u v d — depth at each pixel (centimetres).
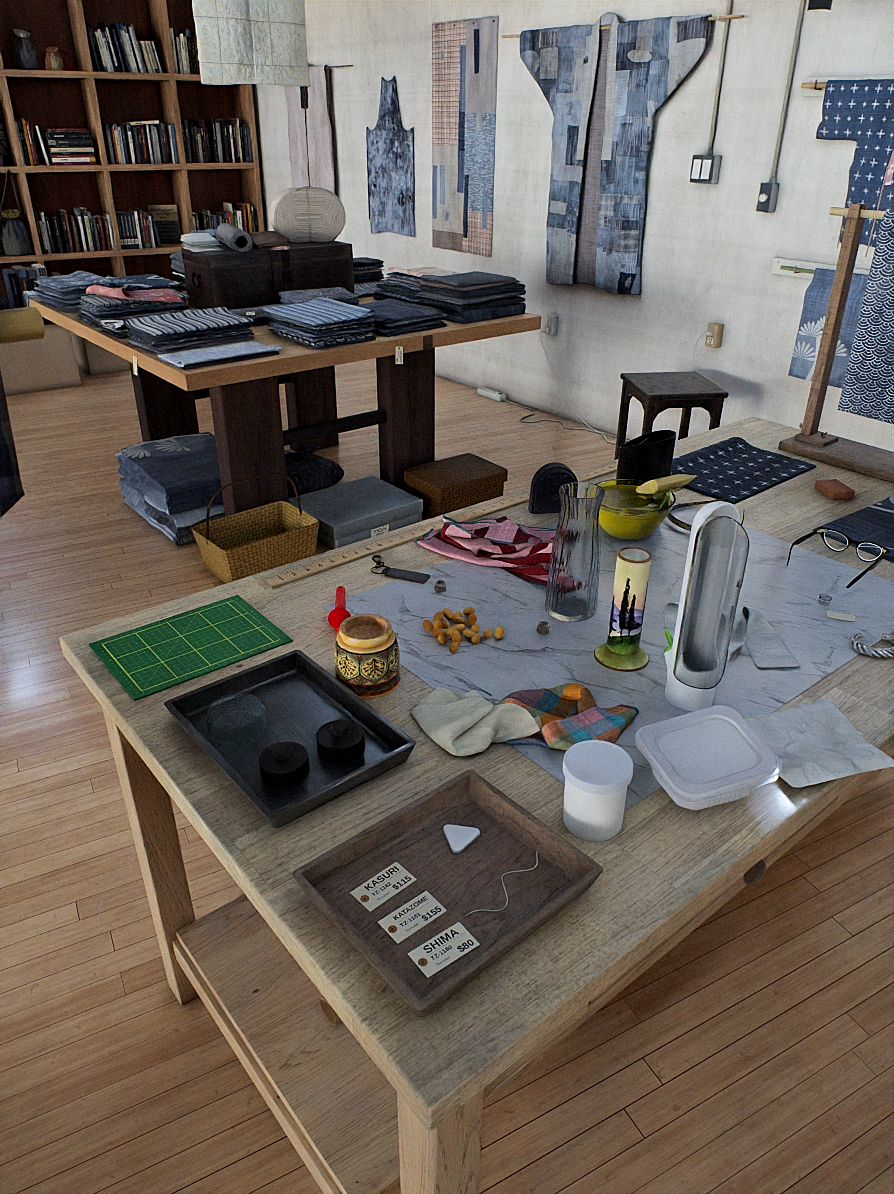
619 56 383.2
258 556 304.9
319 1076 129.7
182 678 117.0
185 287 384.1
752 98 348.7
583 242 434.8
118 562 323.6
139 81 621.6
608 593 139.7
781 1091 148.4
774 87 340.5
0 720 238.0
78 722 237.7
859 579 145.0
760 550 154.5
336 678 115.6
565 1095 147.6
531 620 131.9
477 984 76.2
